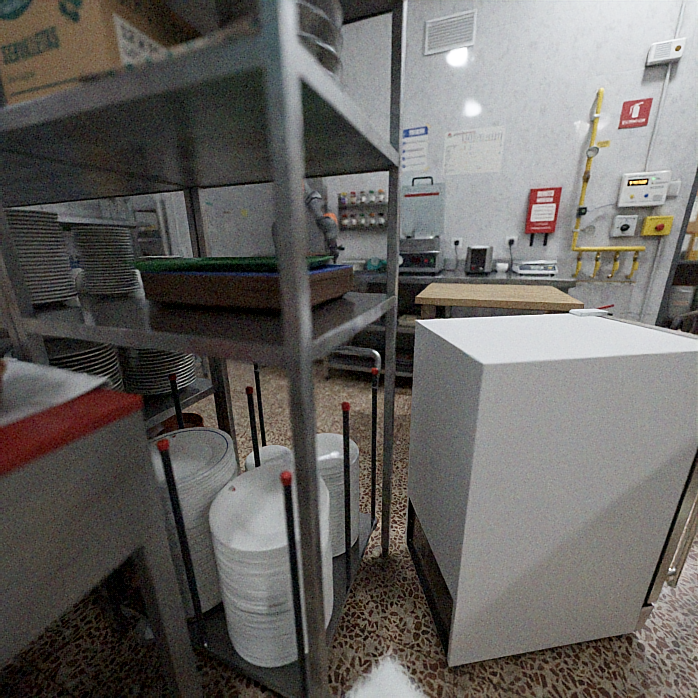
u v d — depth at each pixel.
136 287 0.936
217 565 0.713
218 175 0.872
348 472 0.813
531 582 0.785
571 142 2.204
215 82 0.385
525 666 0.855
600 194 2.224
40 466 0.375
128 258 0.903
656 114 2.020
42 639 0.928
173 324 0.570
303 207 0.388
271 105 0.347
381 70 2.493
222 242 4.509
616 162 2.149
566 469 0.695
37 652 0.898
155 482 0.519
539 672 0.842
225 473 0.814
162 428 1.280
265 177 0.904
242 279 0.626
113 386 0.907
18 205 1.391
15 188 1.014
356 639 0.918
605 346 0.684
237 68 0.351
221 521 0.698
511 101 2.260
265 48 0.333
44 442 0.374
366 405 2.274
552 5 2.054
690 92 1.943
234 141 0.597
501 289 1.604
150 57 0.396
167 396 1.119
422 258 2.283
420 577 1.060
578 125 2.167
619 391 0.654
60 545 0.402
